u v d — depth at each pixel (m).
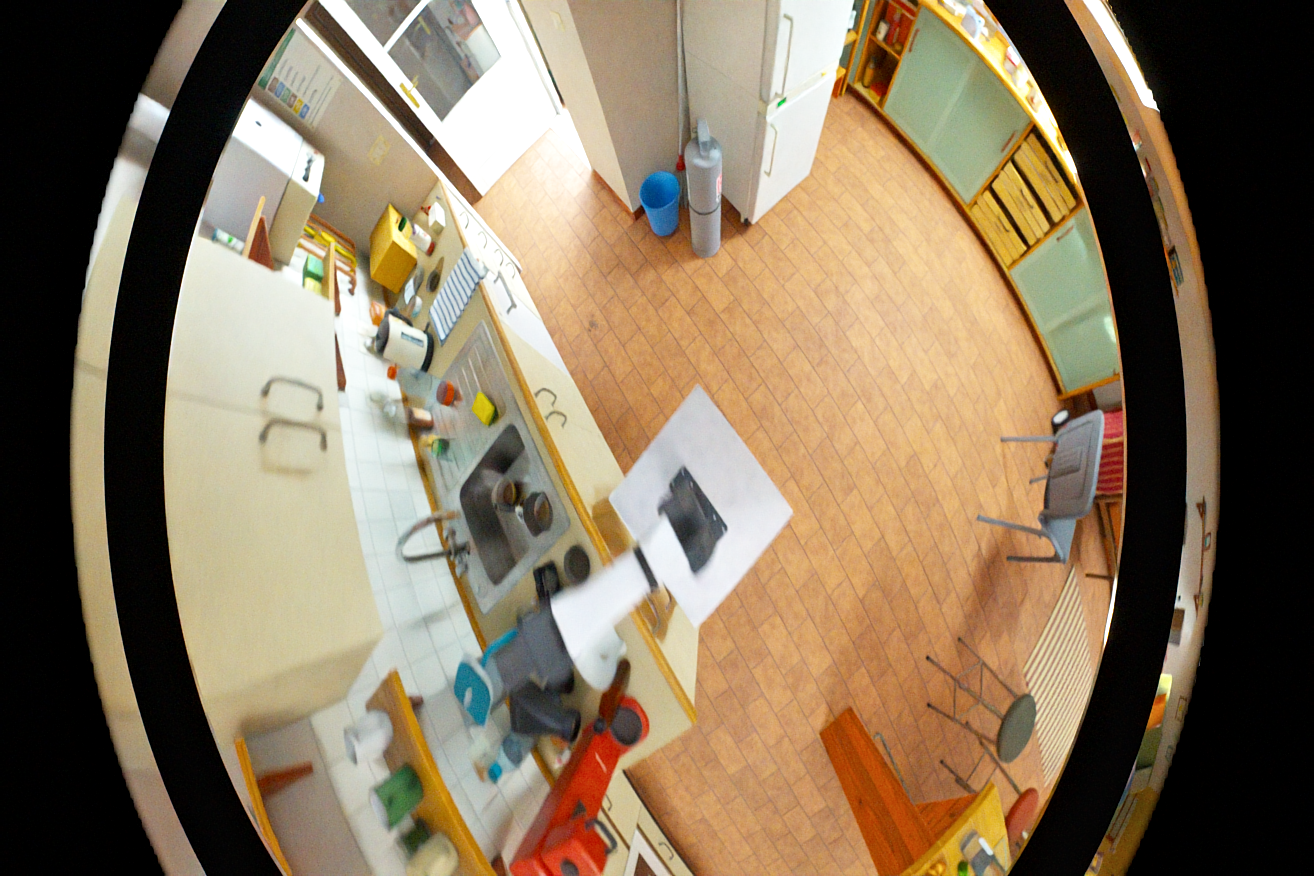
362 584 0.384
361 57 1.482
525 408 0.914
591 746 0.662
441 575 0.873
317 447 0.393
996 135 0.749
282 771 0.185
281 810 0.177
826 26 0.698
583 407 1.635
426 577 0.810
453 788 0.527
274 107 0.385
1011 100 0.539
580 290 1.935
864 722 1.281
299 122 0.518
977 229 1.219
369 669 0.505
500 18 1.311
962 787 0.938
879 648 1.306
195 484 0.142
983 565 1.149
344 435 0.720
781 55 0.753
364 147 0.827
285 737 0.256
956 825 0.441
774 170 1.296
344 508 0.409
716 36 0.876
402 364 0.968
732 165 1.398
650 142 1.470
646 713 0.745
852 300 1.490
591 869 0.348
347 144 0.755
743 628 1.518
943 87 0.892
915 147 1.331
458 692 0.622
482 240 1.472
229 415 0.221
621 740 0.723
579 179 2.040
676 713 0.726
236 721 0.141
